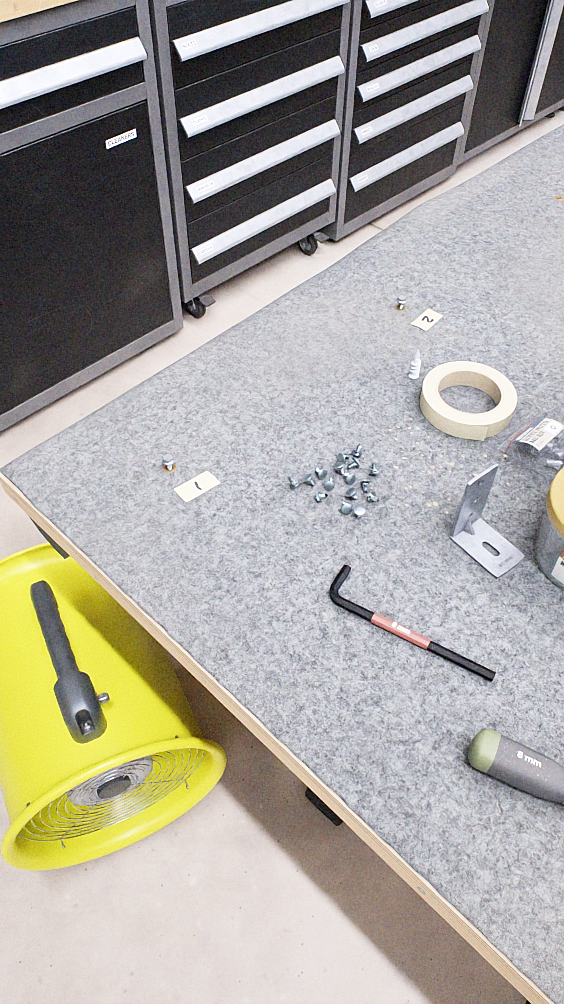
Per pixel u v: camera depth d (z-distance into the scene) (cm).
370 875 131.1
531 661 69.7
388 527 79.4
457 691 67.7
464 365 92.4
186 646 70.2
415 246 113.4
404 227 116.8
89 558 76.6
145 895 128.7
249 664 69.1
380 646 70.5
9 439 196.5
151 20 161.3
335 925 126.2
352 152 232.7
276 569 75.8
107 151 170.1
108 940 124.3
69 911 127.0
